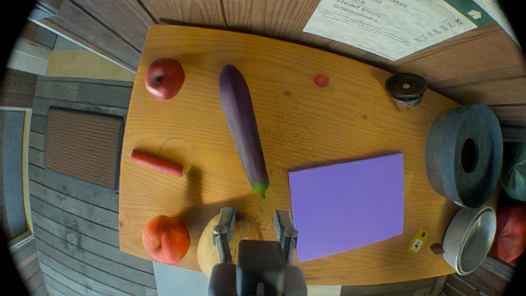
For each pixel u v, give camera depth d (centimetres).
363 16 26.5
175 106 40.2
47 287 127.7
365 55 41.5
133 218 41.1
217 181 41.9
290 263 15.9
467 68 29.5
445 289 152.1
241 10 34.6
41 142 120.0
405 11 21.7
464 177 40.3
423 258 47.8
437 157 40.5
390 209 44.2
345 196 43.0
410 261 47.4
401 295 154.4
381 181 43.4
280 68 41.2
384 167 43.3
